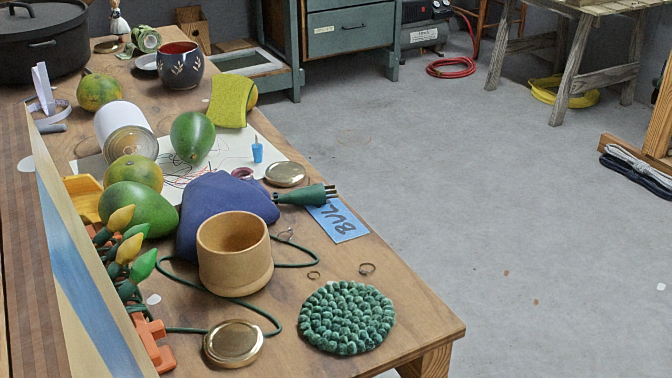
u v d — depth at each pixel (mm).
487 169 2570
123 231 712
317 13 2929
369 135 2840
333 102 3161
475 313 1834
